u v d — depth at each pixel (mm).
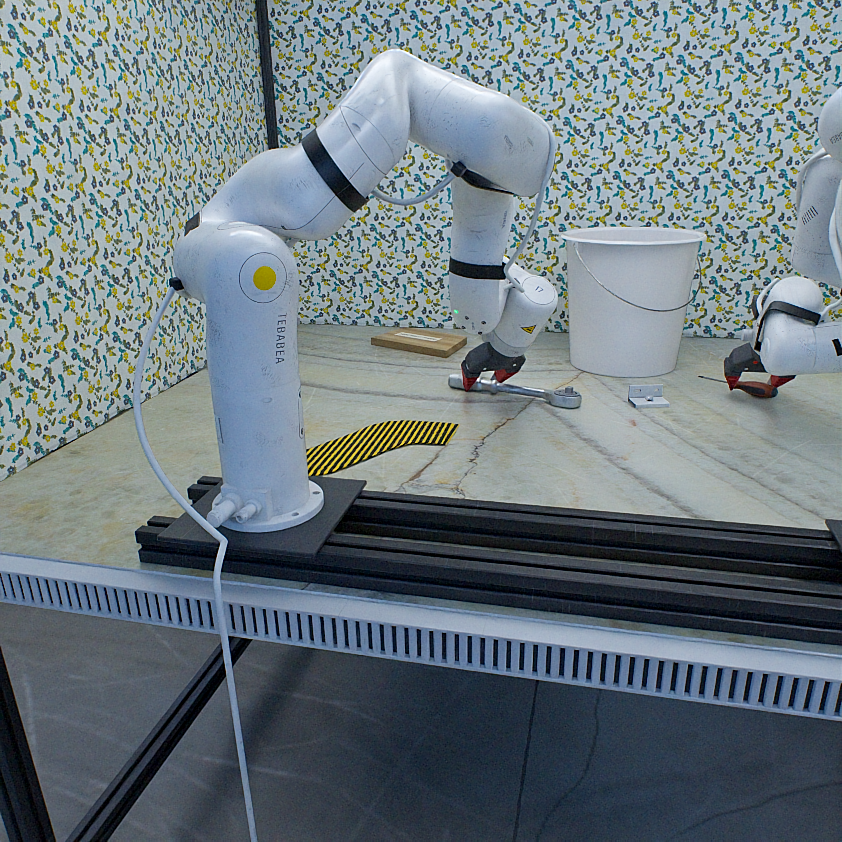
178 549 800
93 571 802
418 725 1716
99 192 1201
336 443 1122
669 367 1440
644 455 1063
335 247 1850
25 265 1053
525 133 803
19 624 2123
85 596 794
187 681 1878
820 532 760
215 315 706
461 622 701
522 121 790
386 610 723
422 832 1443
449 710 1761
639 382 1393
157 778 1583
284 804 1513
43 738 1699
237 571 782
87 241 1181
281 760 1625
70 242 1137
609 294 1366
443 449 1102
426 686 1842
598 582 684
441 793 1531
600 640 671
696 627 675
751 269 1635
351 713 1758
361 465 1052
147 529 800
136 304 1310
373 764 1609
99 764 1623
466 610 716
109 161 1216
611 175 1638
